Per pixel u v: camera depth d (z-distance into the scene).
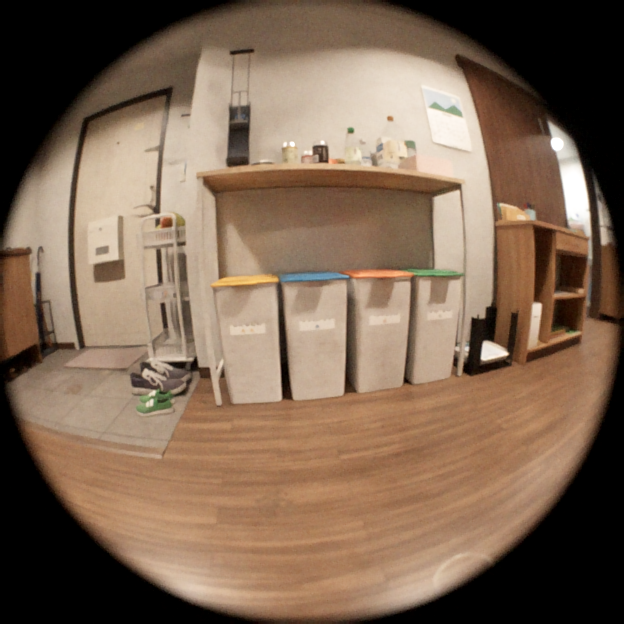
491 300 1.501
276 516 0.538
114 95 1.393
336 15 1.043
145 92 1.452
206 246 1.254
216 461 0.742
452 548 0.366
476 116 1.280
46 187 1.440
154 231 1.295
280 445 0.837
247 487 0.640
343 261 1.347
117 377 1.301
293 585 0.335
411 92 1.216
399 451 0.761
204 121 1.131
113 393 1.112
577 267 1.292
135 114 1.529
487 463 0.610
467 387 1.095
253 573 0.361
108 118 1.483
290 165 0.951
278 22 1.024
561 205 1.433
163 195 1.664
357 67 1.155
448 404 0.987
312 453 0.793
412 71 1.185
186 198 1.199
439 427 0.849
